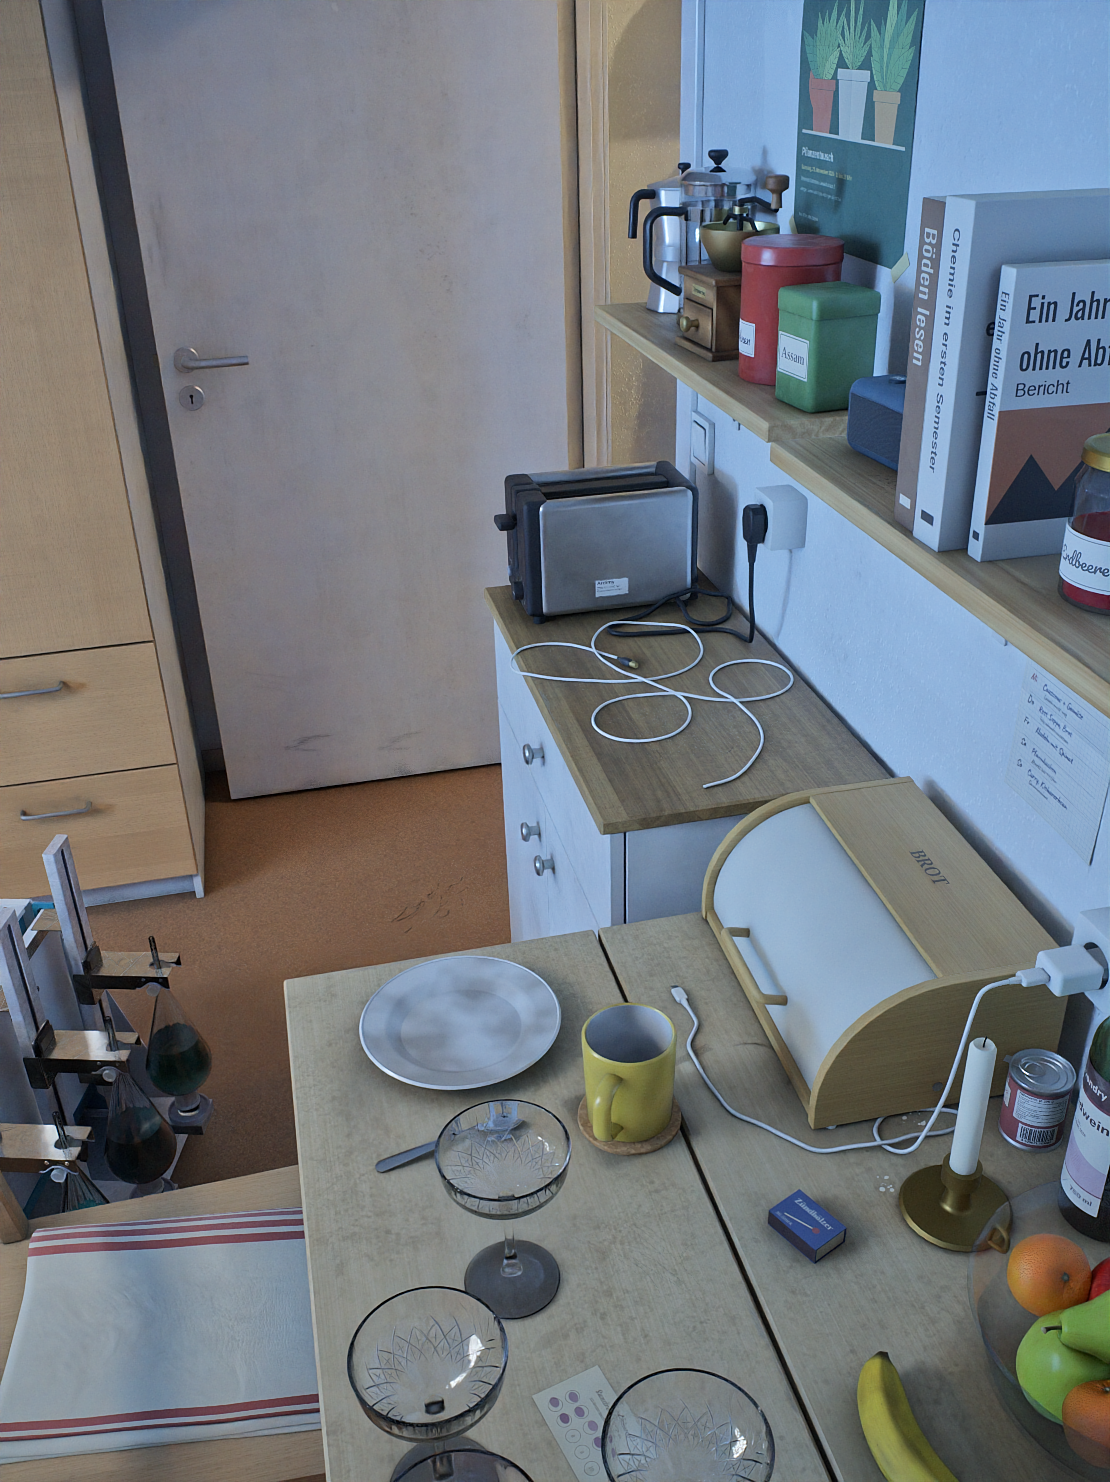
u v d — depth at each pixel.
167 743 2.618
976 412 0.927
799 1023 1.221
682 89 1.880
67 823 2.648
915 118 1.282
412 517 2.942
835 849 1.335
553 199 2.695
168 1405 1.264
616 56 2.760
